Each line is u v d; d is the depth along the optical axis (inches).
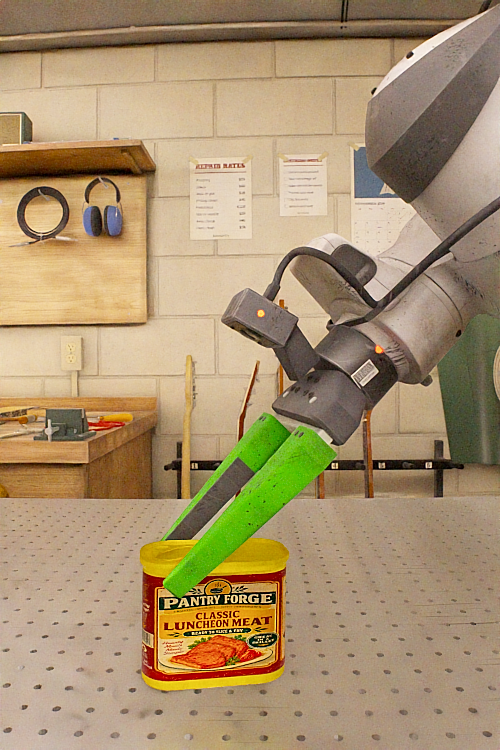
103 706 14.43
